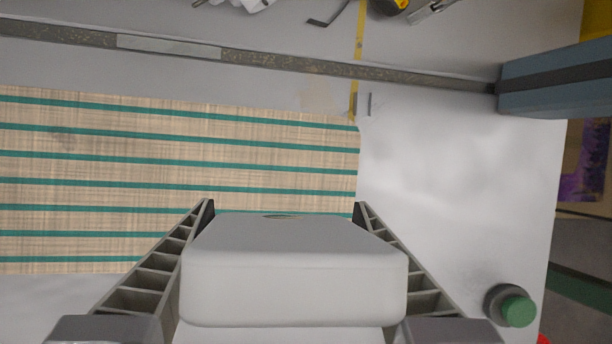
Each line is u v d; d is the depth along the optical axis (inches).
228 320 3.90
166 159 14.25
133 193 14.07
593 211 50.43
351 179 16.12
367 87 16.03
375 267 4.05
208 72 14.43
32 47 12.97
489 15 17.16
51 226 13.51
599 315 62.76
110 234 14.00
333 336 16.64
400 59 16.29
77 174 13.57
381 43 16.02
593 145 49.43
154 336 4.08
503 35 17.42
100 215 13.87
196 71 14.32
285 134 15.27
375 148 16.36
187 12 14.07
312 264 3.99
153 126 14.04
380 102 16.23
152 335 4.02
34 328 13.73
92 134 13.57
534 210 18.69
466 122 17.34
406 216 17.00
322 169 15.77
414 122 16.70
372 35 15.89
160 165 14.22
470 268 18.07
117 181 13.91
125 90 13.79
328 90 15.63
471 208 17.80
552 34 18.07
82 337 3.91
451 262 17.79
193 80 14.32
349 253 4.13
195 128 14.41
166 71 14.07
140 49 13.84
